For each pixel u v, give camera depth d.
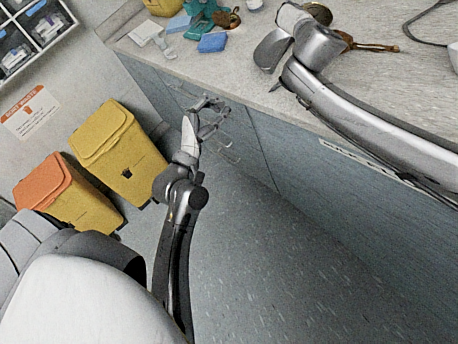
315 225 1.077
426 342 0.969
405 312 0.986
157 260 0.449
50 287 0.142
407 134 0.363
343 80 0.582
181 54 1.060
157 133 1.901
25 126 1.453
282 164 0.852
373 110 0.391
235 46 0.922
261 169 1.047
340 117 0.395
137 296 0.120
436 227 0.588
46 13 1.412
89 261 0.143
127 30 1.520
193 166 0.552
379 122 0.373
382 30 0.646
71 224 1.282
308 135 0.619
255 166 1.080
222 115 0.623
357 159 0.561
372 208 0.671
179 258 0.425
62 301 0.135
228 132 1.064
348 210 0.756
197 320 1.078
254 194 1.227
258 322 1.024
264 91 0.707
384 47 0.570
